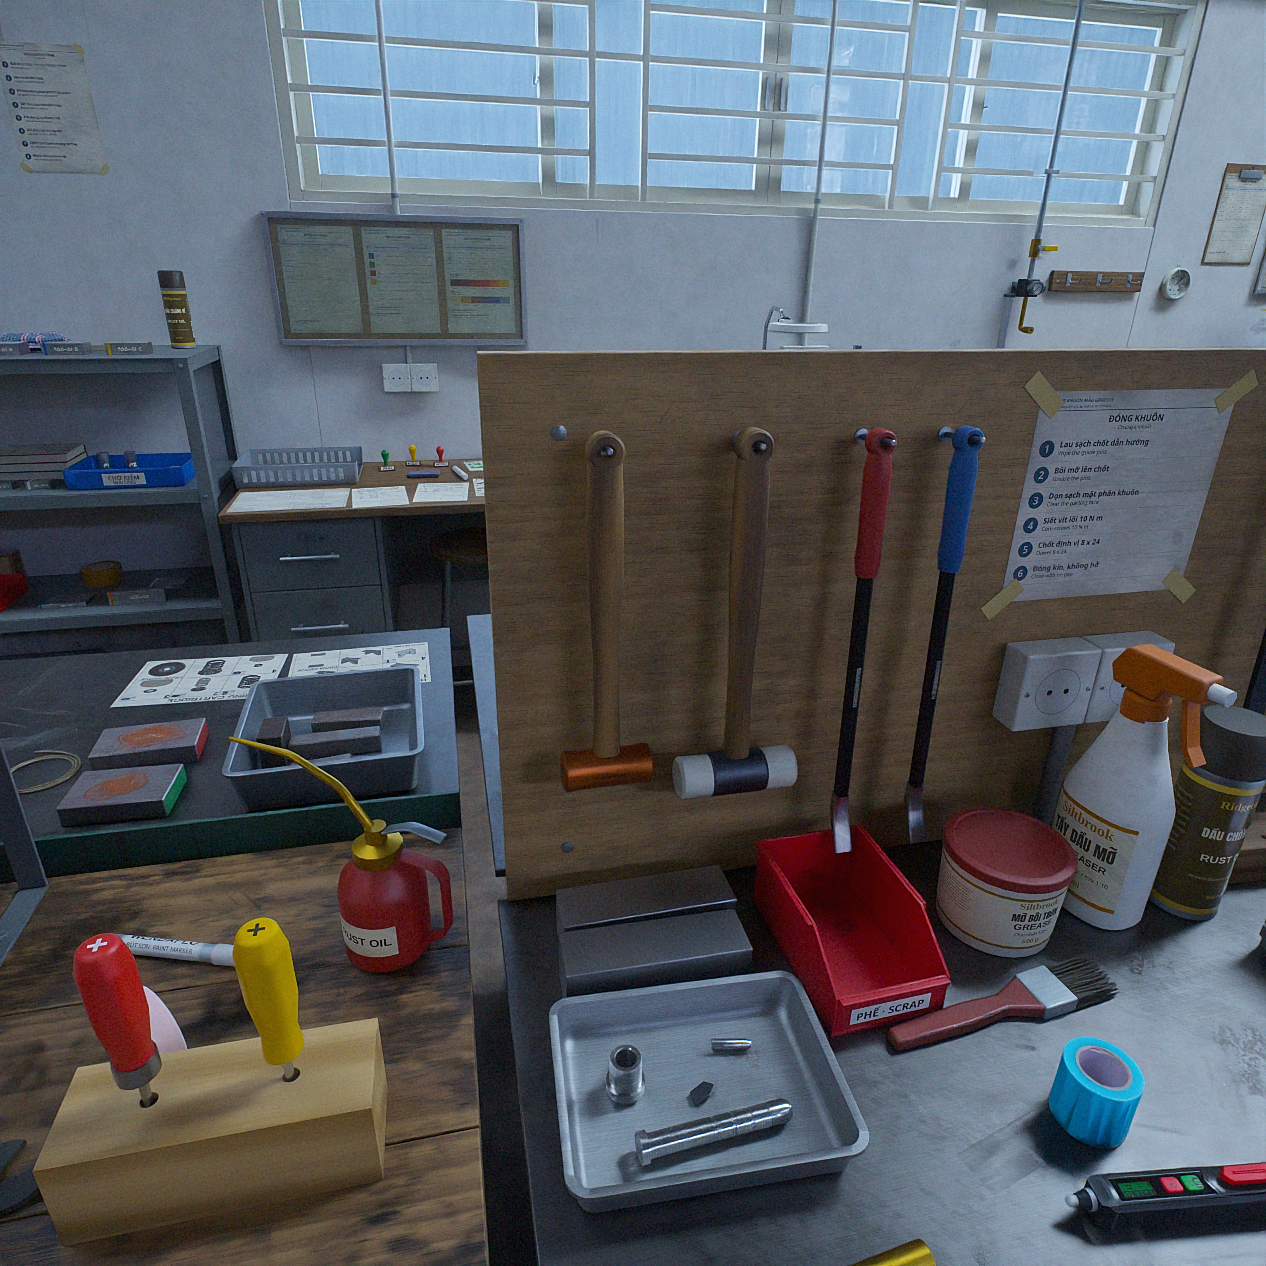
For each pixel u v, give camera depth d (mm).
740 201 2730
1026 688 809
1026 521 778
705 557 719
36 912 770
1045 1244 537
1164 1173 557
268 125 2332
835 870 835
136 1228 517
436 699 1202
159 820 932
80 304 2397
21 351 2157
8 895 790
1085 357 725
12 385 2438
